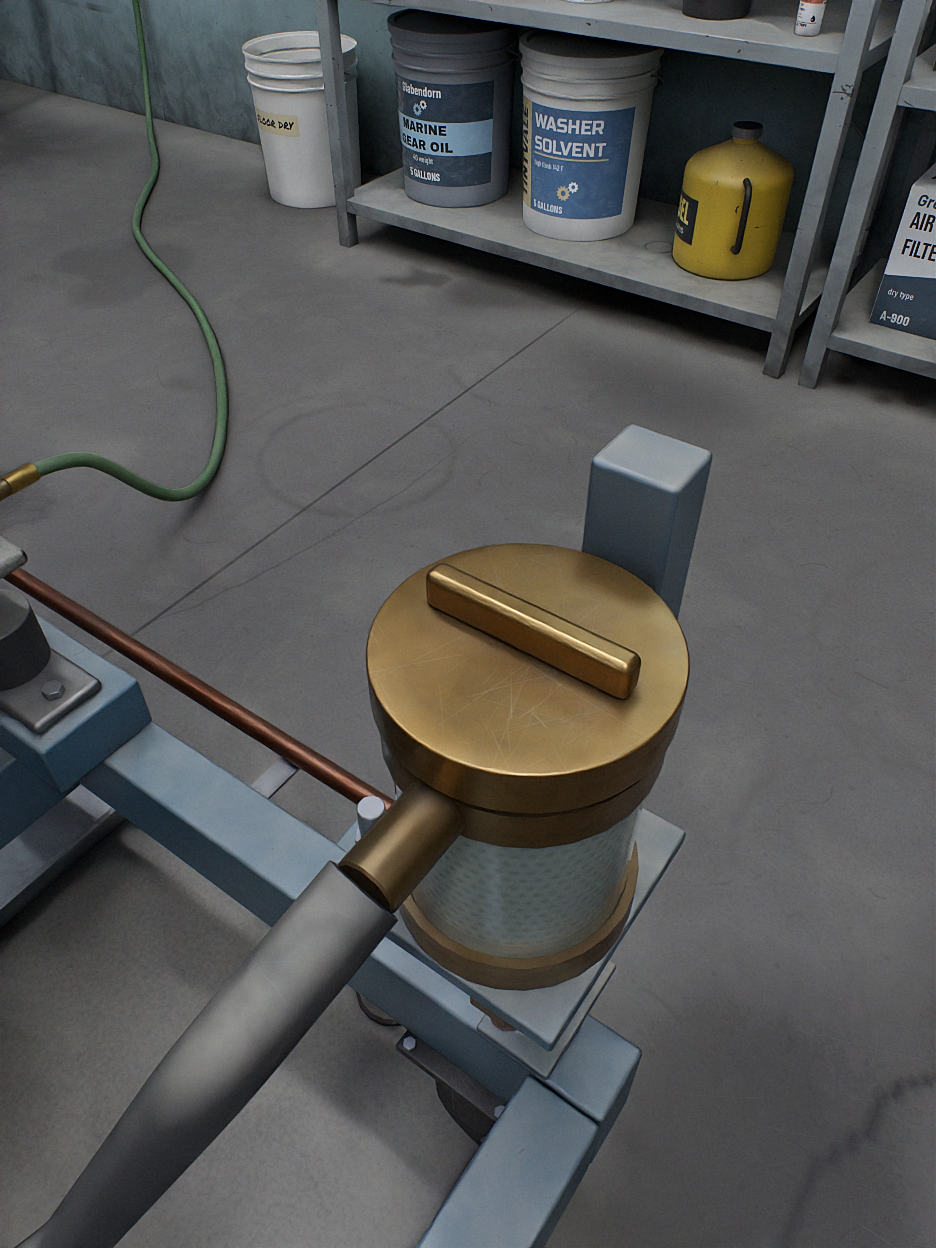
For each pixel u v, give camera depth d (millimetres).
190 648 1363
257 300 2183
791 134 2039
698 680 1308
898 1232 830
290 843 778
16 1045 955
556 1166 603
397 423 1795
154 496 1469
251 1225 838
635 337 2035
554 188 2045
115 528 1568
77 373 1944
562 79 1882
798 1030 958
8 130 3119
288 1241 829
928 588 1442
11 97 3397
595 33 1722
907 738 1231
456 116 2114
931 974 1000
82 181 2764
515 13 1789
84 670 827
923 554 1500
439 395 1868
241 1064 290
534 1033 410
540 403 1842
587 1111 628
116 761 841
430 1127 895
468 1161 874
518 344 2017
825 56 1526
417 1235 832
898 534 1537
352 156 2561
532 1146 612
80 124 3159
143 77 3003
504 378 1914
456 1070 741
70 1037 960
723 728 1246
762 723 1251
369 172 2785
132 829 1140
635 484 370
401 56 2083
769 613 1405
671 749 1221
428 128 2146
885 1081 922
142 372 1945
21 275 2294
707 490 1630
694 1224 836
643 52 1866
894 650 1347
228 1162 875
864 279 1959
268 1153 880
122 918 1055
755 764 1202
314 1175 867
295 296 2196
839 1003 978
